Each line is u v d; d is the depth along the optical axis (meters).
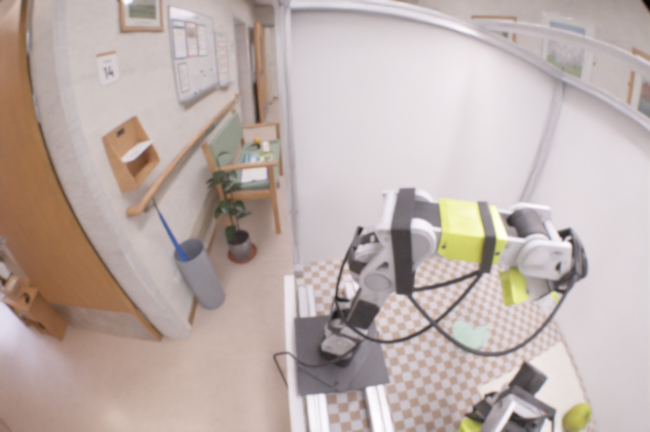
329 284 0.761
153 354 1.259
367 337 0.354
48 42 0.238
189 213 1.633
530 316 0.610
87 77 0.498
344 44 0.425
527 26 0.223
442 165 0.643
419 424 0.432
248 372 1.257
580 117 0.400
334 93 0.499
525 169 0.667
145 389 1.064
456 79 0.479
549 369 0.452
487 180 0.688
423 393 0.492
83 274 0.865
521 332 0.574
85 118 0.553
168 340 1.355
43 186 0.531
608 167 0.335
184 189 1.553
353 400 0.495
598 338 0.356
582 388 0.352
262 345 1.396
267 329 1.482
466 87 0.492
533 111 0.522
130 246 0.911
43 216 0.610
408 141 0.590
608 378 0.260
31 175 0.480
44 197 0.560
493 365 0.515
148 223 1.088
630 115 0.190
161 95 1.119
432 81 0.485
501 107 0.523
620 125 0.248
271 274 1.823
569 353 0.465
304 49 0.427
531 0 0.667
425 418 0.441
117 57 0.639
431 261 0.824
